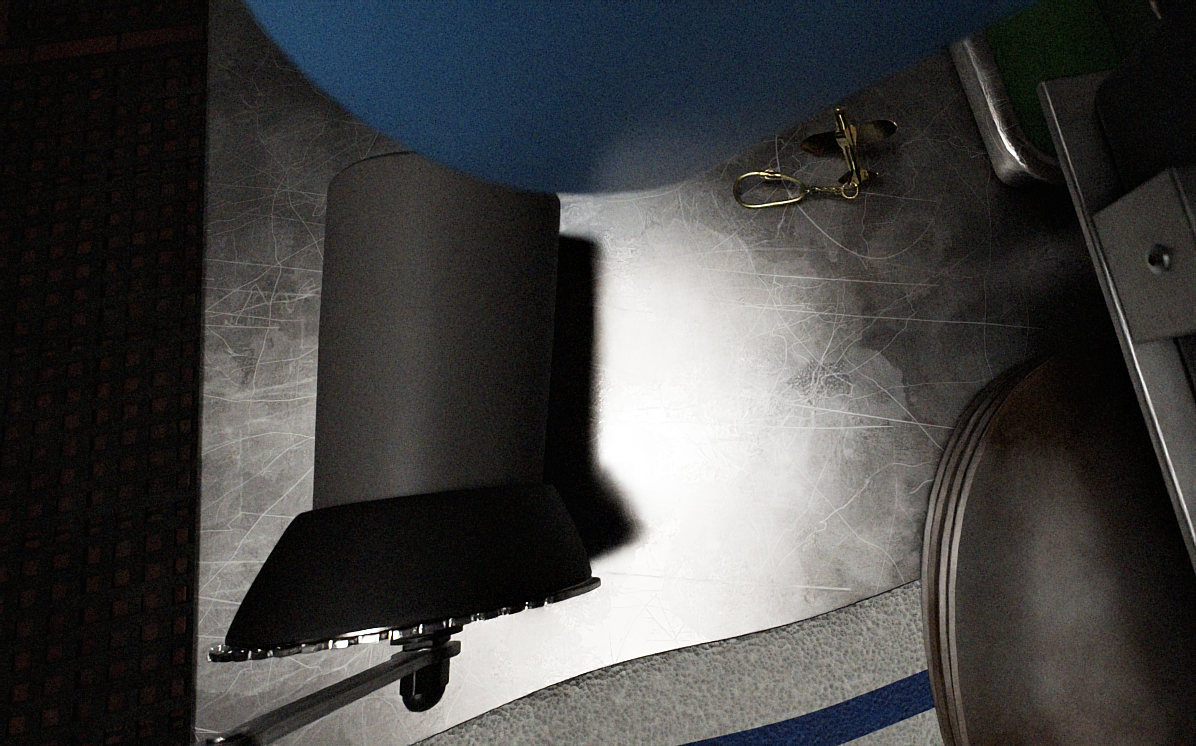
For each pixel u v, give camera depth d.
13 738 0.998
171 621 1.051
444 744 0.267
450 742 0.268
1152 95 0.130
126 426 1.122
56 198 1.217
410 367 0.220
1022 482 0.265
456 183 0.245
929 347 0.324
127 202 1.223
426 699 0.215
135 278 1.189
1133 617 0.254
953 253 0.337
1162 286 0.127
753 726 0.275
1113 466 0.269
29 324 1.157
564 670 0.278
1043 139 0.318
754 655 0.282
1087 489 0.266
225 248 0.316
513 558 0.207
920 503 0.304
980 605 0.243
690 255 0.329
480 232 0.244
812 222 0.337
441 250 0.235
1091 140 0.152
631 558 0.291
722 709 0.276
